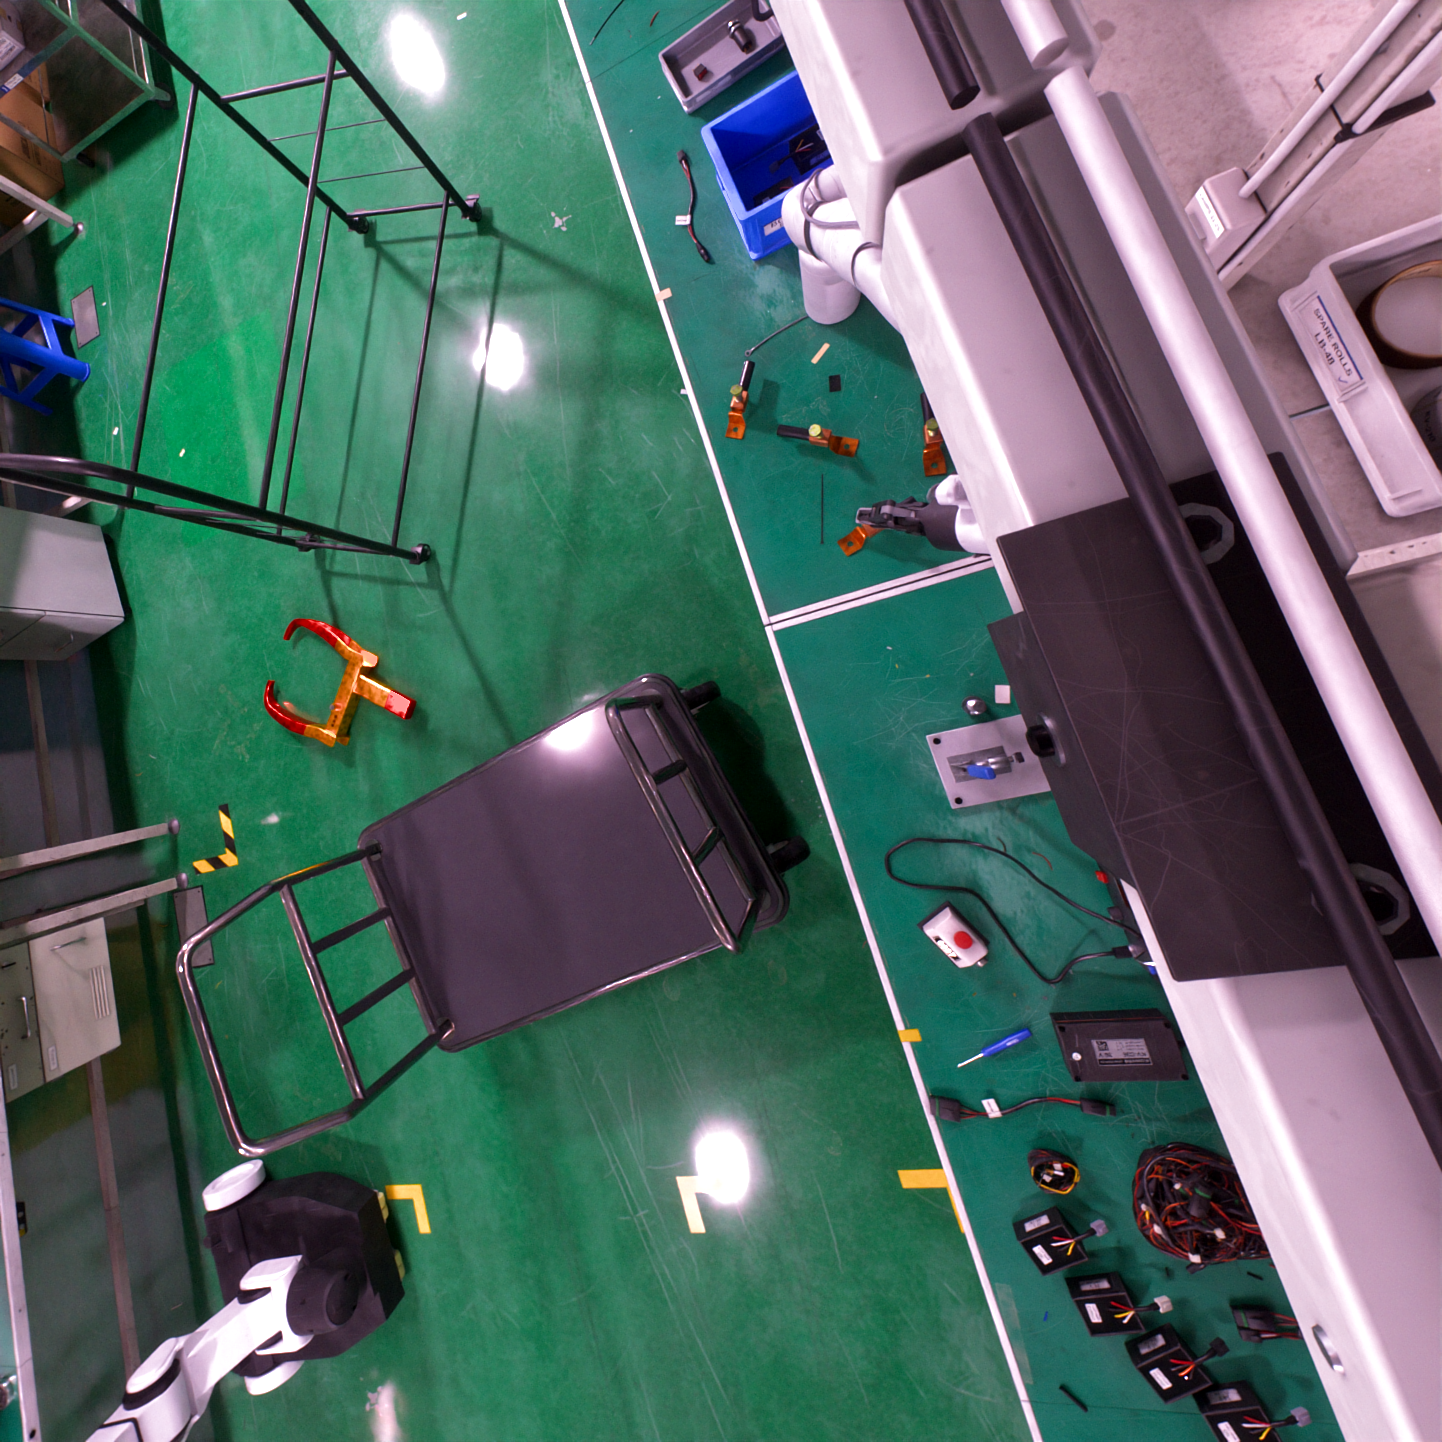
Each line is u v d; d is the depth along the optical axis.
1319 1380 0.973
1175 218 0.167
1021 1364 1.098
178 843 2.909
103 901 2.558
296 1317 2.113
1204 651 0.153
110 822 3.069
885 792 1.226
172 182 3.220
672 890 1.846
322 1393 2.466
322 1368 2.473
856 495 1.278
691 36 1.431
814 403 1.317
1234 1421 0.976
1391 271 0.642
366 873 2.127
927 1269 1.820
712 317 1.403
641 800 1.894
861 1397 1.855
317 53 2.937
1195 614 0.152
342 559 2.694
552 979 1.952
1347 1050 0.146
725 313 1.393
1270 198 0.547
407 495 2.602
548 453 2.396
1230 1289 1.014
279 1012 2.653
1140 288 0.161
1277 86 0.689
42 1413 2.969
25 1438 1.898
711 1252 2.019
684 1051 2.086
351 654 2.544
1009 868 1.150
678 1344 2.035
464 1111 2.339
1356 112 0.458
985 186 0.183
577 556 2.329
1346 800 0.146
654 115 1.482
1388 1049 0.138
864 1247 1.877
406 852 2.157
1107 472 0.169
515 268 2.498
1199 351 0.154
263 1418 2.551
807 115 1.324
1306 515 0.151
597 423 2.336
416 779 2.500
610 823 1.922
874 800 1.231
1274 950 0.148
